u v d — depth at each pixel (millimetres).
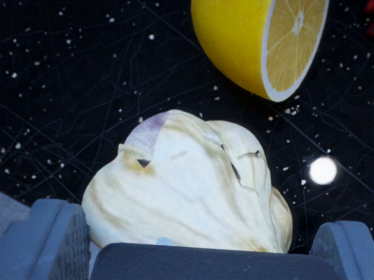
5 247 118
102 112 268
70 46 266
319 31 249
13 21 268
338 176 262
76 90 268
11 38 268
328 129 260
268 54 212
